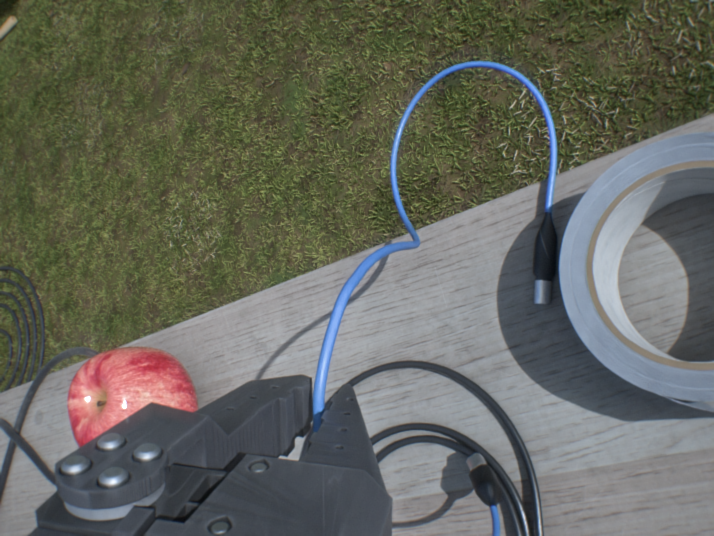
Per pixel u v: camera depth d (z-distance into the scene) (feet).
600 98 4.003
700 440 1.007
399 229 4.678
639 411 1.059
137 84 6.593
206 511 0.426
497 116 4.388
